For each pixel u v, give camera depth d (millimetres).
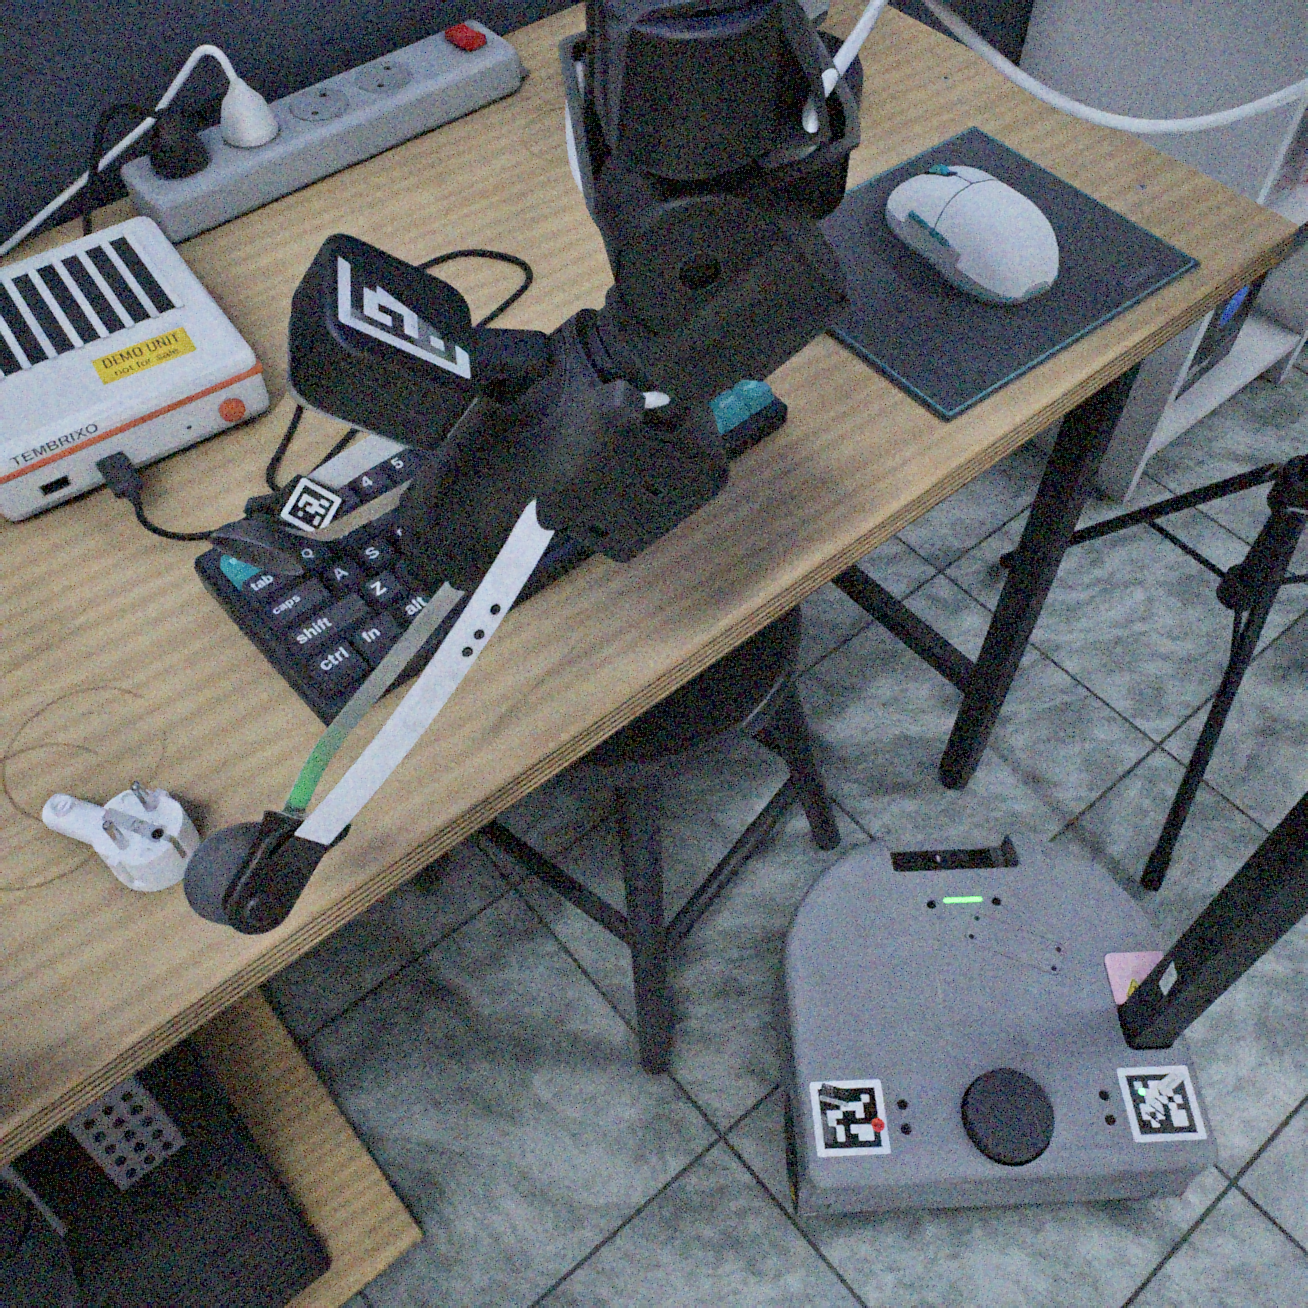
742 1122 1184
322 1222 1123
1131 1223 1129
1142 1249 1117
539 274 761
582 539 408
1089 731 1432
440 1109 1194
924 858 1222
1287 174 1380
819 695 1465
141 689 586
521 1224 1134
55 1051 488
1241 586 1267
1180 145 1292
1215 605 1536
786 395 698
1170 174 814
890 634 1515
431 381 336
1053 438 1664
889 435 679
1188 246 771
